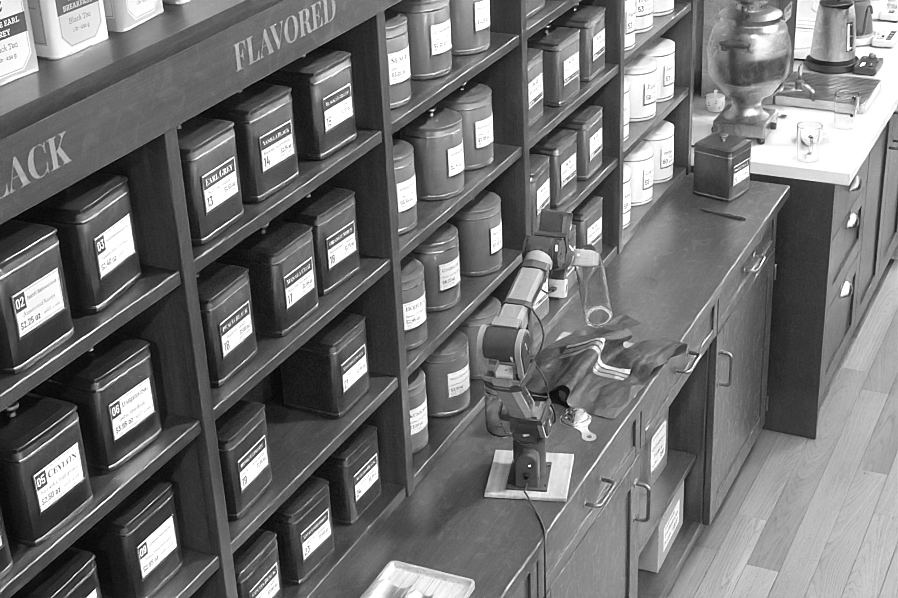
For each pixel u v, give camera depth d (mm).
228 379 2284
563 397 3177
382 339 2754
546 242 2822
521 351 2614
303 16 2245
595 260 2998
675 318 3522
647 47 4046
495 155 3108
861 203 4768
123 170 2046
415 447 2981
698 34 4885
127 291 2023
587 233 3696
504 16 3039
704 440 3988
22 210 1745
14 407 1899
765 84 4403
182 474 2252
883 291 5588
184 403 2186
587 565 3153
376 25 2477
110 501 2015
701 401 3934
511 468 2943
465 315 3017
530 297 2710
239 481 2354
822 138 4472
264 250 2350
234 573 2335
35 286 1821
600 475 3136
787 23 4829
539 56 3238
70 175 1814
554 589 2957
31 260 1807
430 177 2876
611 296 3640
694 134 4600
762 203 4119
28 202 1752
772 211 4074
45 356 1863
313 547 2624
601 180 3651
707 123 4683
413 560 2709
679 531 4069
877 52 5266
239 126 2236
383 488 2879
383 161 2586
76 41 1845
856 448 4626
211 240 2166
